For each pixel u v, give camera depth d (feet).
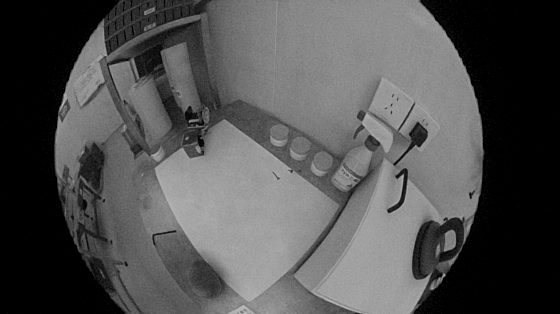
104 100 2.993
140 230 2.526
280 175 1.262
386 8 0.227
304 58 1.024
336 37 0.697
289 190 1.173
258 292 0.636
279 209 1.068
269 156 1.390
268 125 1.675
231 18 1.118
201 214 1.005
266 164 1.332
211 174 1.247
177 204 1.032
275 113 1.789
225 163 1.327
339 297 0.304
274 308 0.539
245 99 2.066
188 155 1.304
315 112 1.337
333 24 0.626
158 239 0.791
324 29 0.706
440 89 0.277
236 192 1.150
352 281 0.349
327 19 0.620
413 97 0.524
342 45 0.715
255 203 1.096
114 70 2.677
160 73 2.817
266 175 1.260
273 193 1.154
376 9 0.295
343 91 0.979
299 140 1.334
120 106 0.885
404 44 0.342
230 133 1.580
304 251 0.850
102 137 3.728
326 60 0.901
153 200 1.017
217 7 1.051
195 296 0.532
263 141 1.514
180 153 1.389
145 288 1.245
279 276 0.728
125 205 2.881
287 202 1.106
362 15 0.415
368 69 0.699
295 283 0.686
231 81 2.020
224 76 2.064
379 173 0.713
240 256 0.821
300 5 0.635
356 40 0.607
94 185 2.630
